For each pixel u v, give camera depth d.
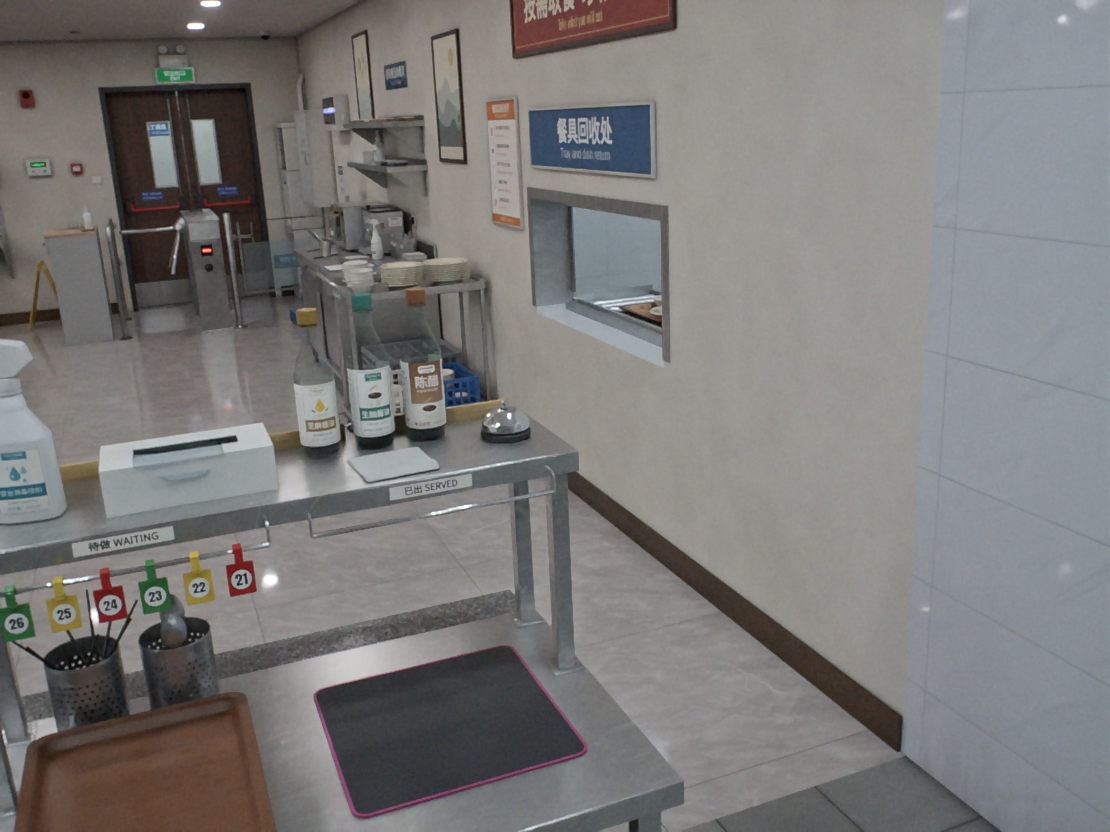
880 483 2.706
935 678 2.613
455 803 1.426
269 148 10.257
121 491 1.441
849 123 2.612
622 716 1.615
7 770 1.435
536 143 4.597
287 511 1.482
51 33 8.689
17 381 1.407
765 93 2.932
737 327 3.257
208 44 9.813
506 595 2.160
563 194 4.402
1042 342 2.142
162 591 1.409
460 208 5.846
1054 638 2.227
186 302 10.454
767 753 2.808
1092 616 2.123
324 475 1.579
